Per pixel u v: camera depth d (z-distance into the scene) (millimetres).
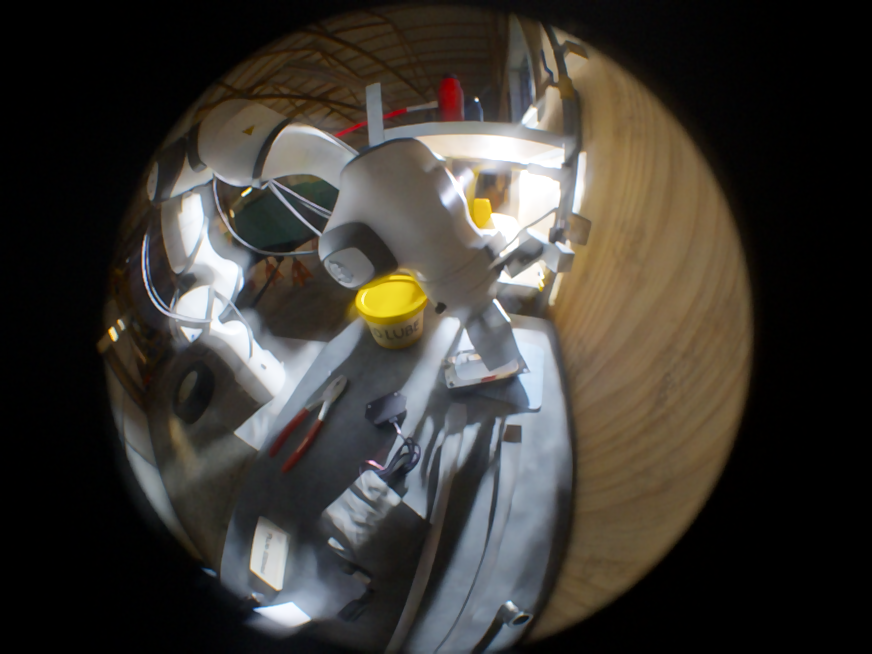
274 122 92
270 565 72
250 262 1648
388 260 176
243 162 101
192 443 735
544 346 377
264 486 184
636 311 152
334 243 168
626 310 173
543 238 206
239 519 119
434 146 531
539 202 576
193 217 146
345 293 2244
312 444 252
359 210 145
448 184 135
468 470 227
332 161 189
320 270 2840
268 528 124
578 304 317
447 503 195
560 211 286
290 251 2215
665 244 89
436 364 363
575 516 144
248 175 124
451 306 207
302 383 337
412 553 144
